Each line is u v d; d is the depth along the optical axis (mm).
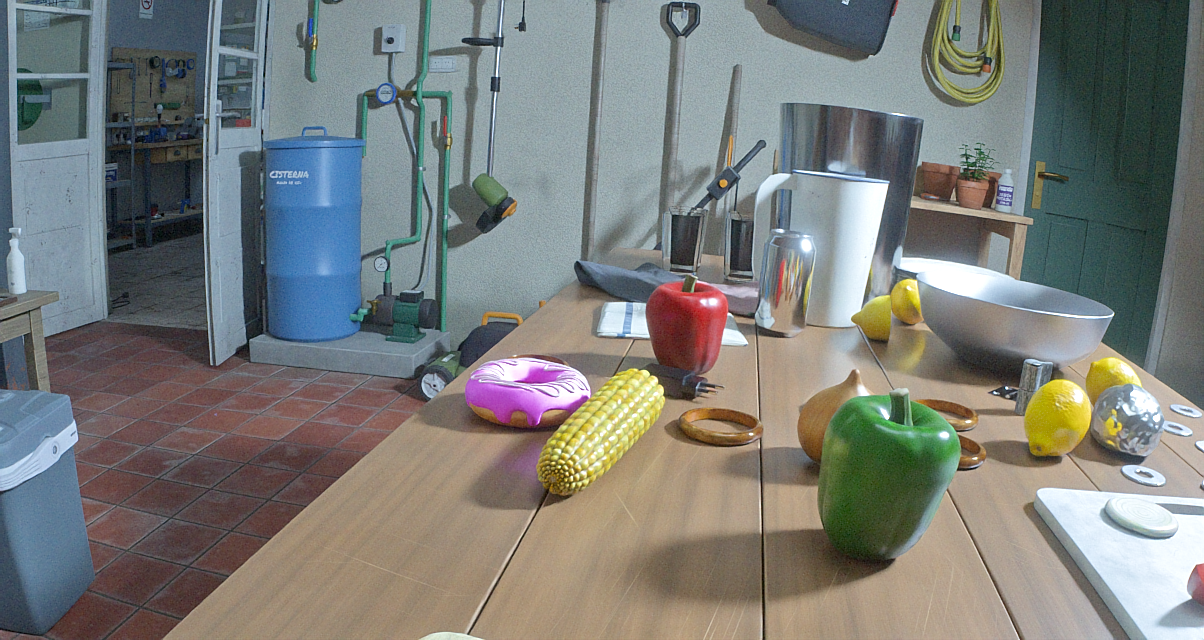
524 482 563
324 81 3351
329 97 3371
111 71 5868
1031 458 668
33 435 1355
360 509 504
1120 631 406
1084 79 2960
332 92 3363
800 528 522
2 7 1837
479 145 3356
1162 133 2958
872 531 458
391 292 3395
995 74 2954
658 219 3352
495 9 3172
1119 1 2821
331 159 3092
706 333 812
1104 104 2972
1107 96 2959
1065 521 521
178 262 5616
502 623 399
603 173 3325
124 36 5939
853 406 471
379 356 3226
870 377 877
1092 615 424
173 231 7264
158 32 6393
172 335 3668
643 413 621
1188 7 2766
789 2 2817
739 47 3097
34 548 1372
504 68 3244
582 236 3416
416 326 3399
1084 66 2943
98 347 3405
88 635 1438
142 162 6355
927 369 929
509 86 3265
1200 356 3165
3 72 1896
